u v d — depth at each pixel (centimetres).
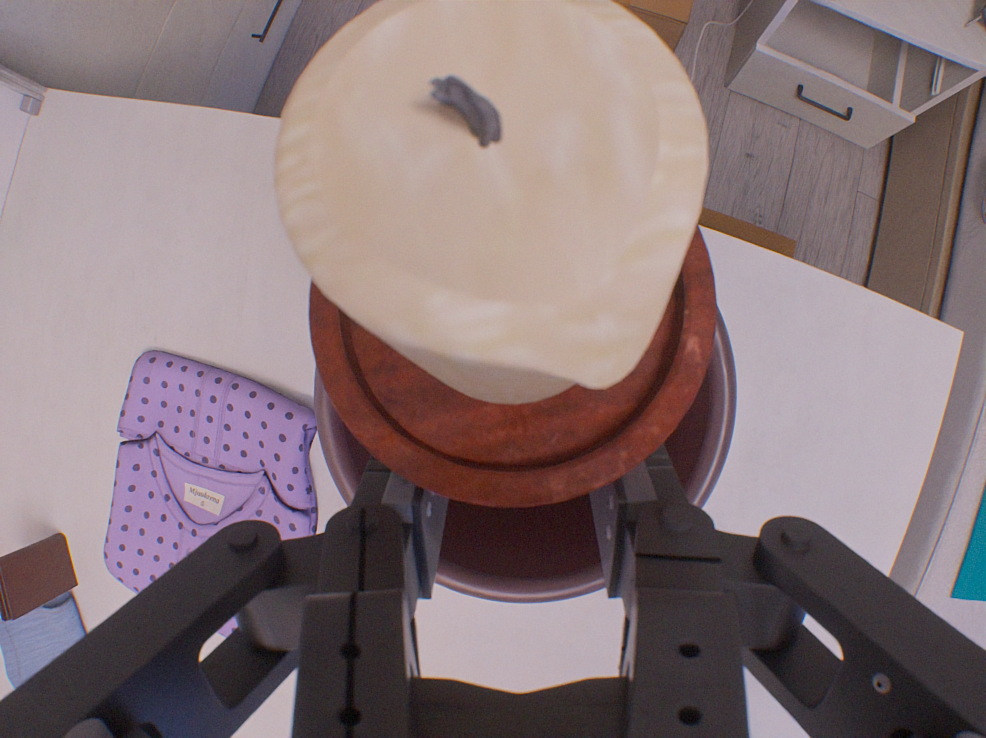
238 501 55.6
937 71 90.7
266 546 8.2
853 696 6.2
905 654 5.6
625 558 9.4
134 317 58.1
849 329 52.5
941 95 89.4
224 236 56.9
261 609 8.1
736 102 127.4
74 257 58.6
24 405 60.2
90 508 59.8
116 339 58.5
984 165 84.1
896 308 51.9
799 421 53.3
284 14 123.5
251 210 56.5
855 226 126.3
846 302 52.4
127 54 80.8
